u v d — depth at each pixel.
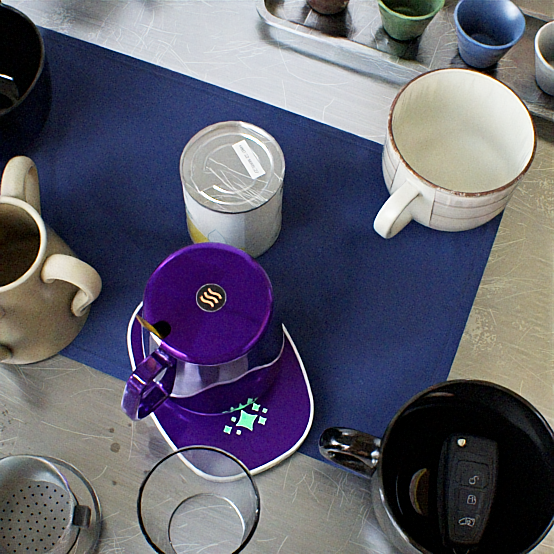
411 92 0.702
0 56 0.751
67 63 0.784
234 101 0.774
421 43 0.803
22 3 0.810
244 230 0.670
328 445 0.600
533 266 0.726
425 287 0.714
